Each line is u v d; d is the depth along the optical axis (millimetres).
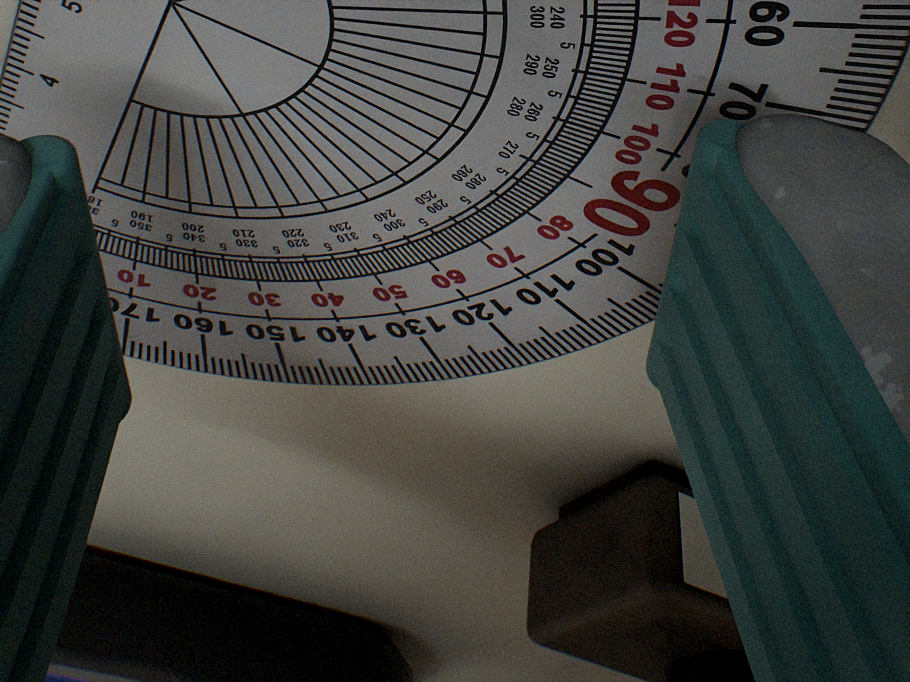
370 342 104
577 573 111
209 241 94
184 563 151
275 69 78
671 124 78
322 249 94
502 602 150
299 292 99
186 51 78
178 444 124
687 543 105
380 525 135
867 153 57
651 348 69
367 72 78
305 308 101
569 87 76
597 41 72
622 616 104
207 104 82
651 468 114
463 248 90
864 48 71
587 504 121
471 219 89
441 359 105
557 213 87
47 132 86
